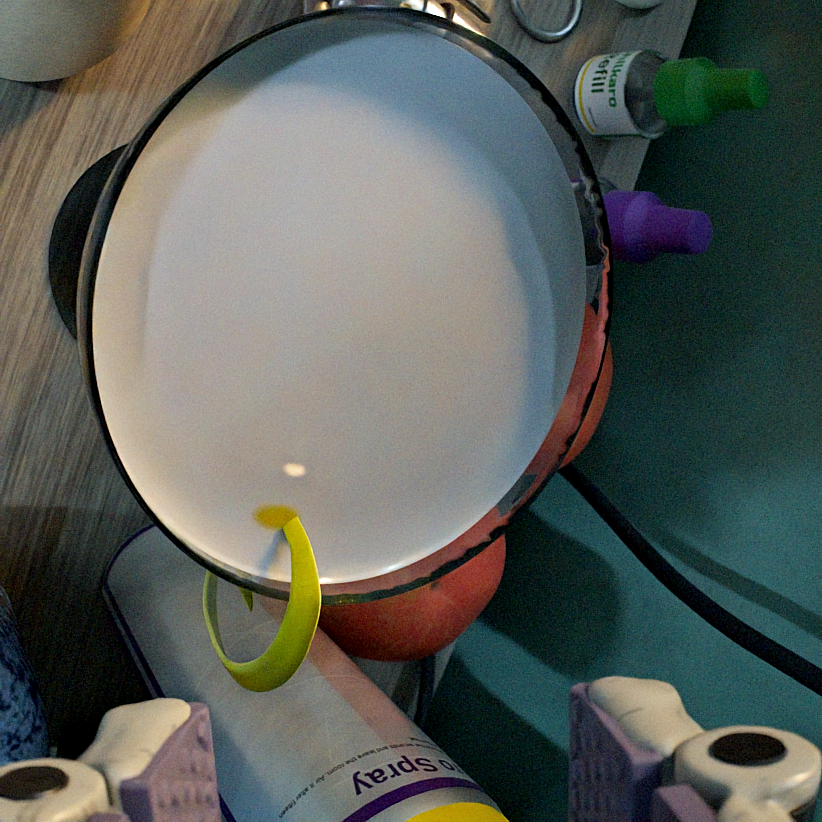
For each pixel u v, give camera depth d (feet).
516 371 0.538
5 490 0.772
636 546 0.900
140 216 0.371
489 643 1.226
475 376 0.519
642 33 1.098
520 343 0.534
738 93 0.850
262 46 0.375
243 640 0.639
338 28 0.395
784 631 0.855
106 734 0.271
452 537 0.536
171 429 0.411
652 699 0.277
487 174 0.481
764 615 0.882
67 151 0.719
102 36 0.592
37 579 0.815
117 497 0.845
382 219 0.449
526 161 0.495
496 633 1.220
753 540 0.922
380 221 0.448
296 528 0.462
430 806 0.462
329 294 0.443
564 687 1.087
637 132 0.993
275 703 0.562
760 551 0.910
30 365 0.756
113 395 0.386
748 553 0.923
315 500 0.474
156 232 0.378
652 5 1.070
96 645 0.874
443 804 0.467
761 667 0.864
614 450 1.136
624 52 0.987
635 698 0.278
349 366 0.463
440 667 1.208
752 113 1.077
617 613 1.053
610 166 1.129
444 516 0.535
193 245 0.391
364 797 0.466
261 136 0.395
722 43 1.151
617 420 1.146
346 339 0.457
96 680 0.885
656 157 1.213
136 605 0.752
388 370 0.479
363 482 0.491
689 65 0.891
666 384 1.092
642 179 1.226
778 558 0.888
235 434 0.433
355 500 0.491
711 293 1.068
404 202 0.454
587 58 1.051
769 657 0.700
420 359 0.490
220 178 0.389
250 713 0.560
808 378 0.917
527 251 0.516
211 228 0.394
